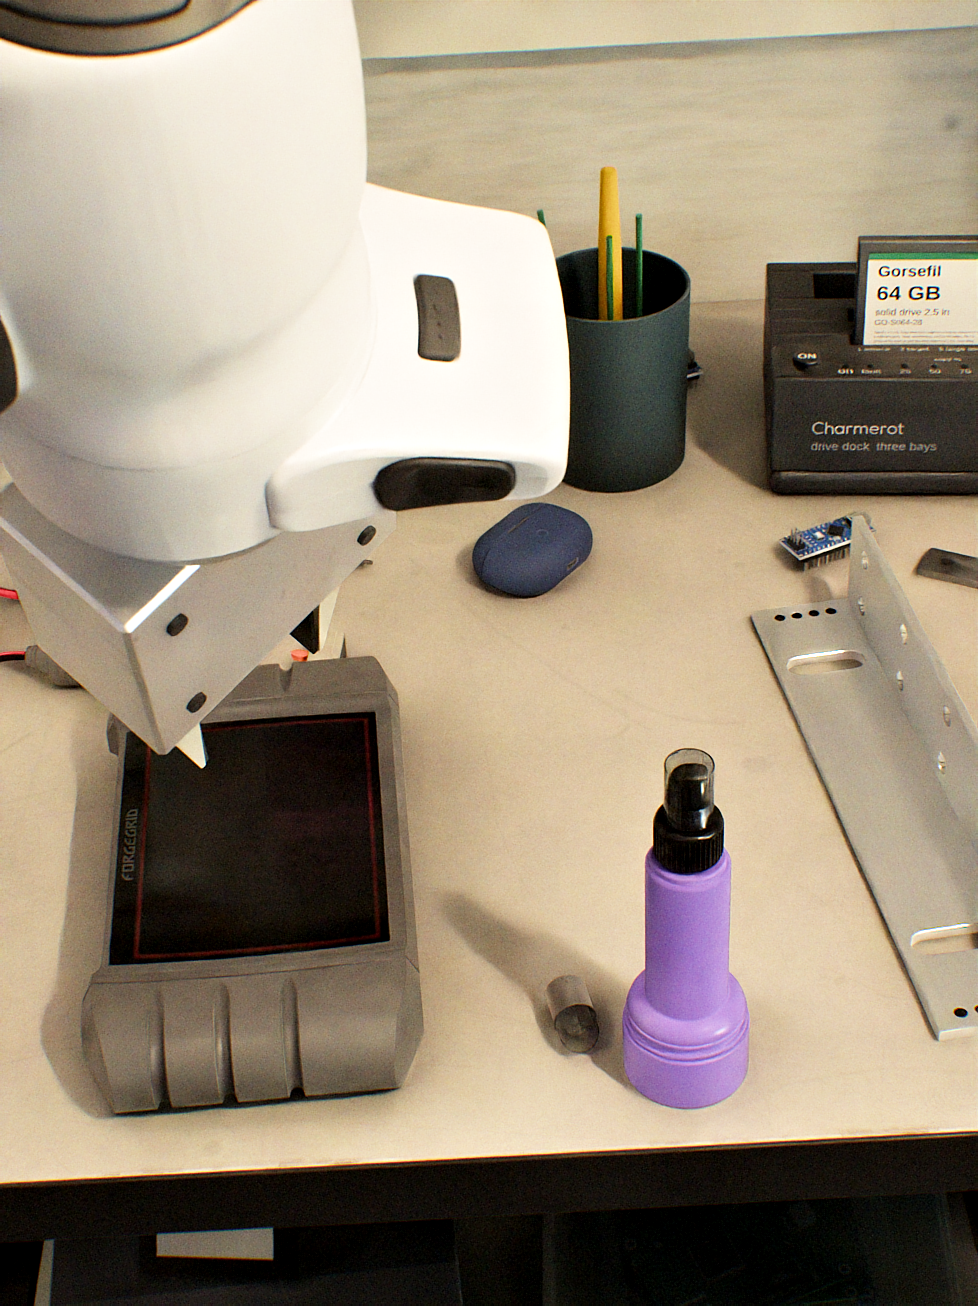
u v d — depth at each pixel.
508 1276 1.248
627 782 0.961
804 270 1.173
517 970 0.875
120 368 0.425
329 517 0.505
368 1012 0.809
